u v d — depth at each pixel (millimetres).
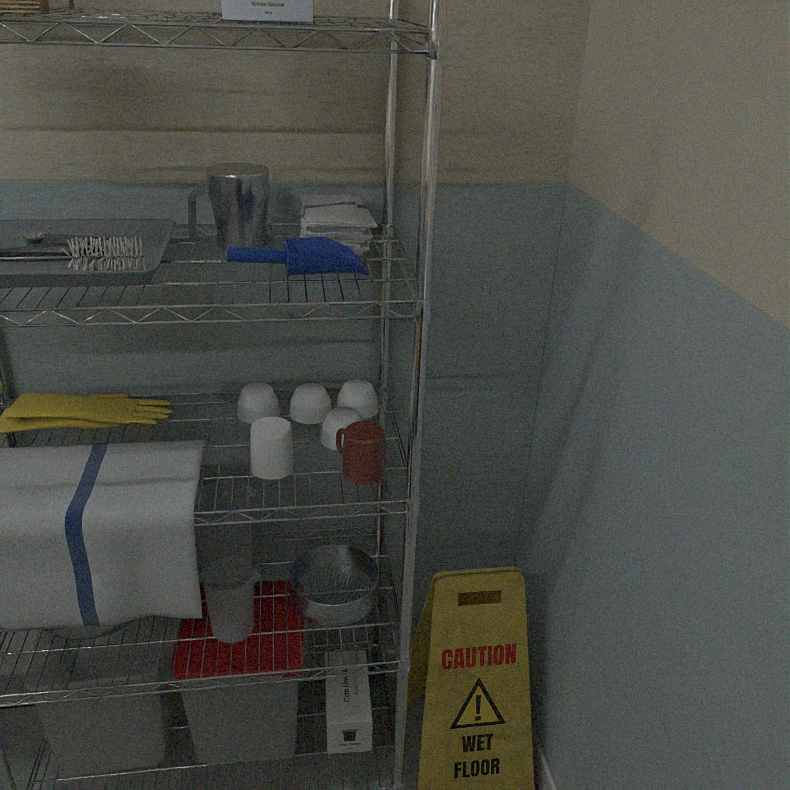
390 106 1442
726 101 1018
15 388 1641
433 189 1100
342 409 1519
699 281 1100
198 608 1396
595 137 1445
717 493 1074
